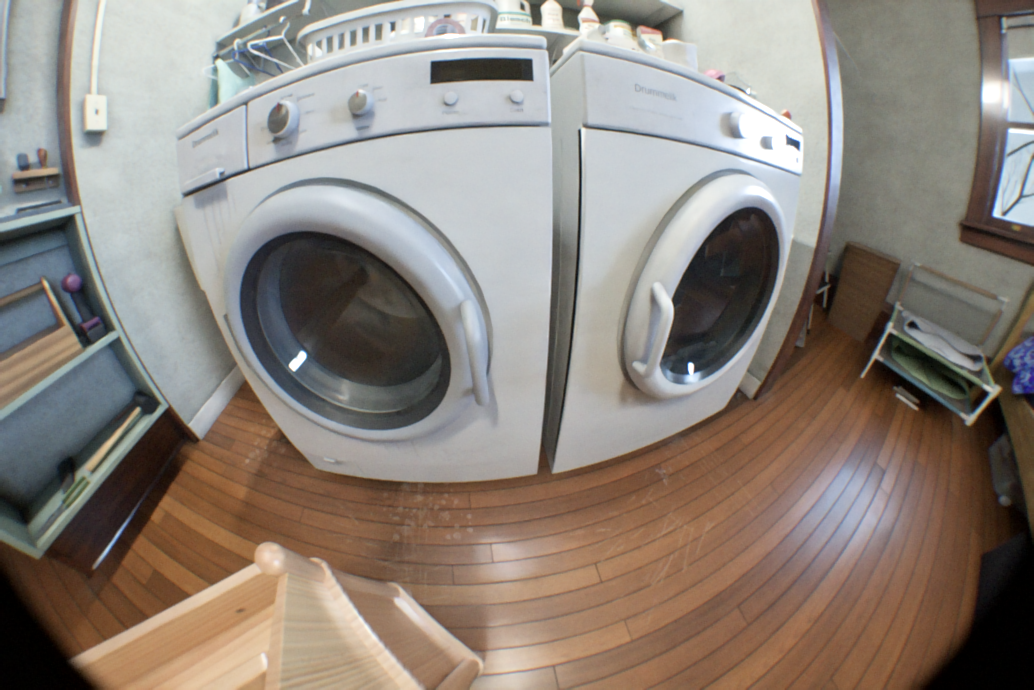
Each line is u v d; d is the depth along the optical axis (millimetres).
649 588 228
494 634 172
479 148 314
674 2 756
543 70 285
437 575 307
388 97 270
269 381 332
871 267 595
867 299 620
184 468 268
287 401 349
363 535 371
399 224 296
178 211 456
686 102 308
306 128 260
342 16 374
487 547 395
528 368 437
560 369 502
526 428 498
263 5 519
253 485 375
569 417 491
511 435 501
